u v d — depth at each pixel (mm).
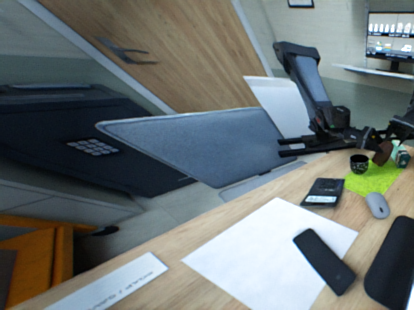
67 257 573
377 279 270
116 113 718
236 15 1107
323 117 411
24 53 670
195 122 484
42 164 642
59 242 600
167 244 284
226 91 1292
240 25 1150
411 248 324
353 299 250
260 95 999
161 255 269
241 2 1092
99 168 763
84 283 228
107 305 212
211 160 570
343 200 424
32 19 649
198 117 485
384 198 413
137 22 833
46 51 700
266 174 778
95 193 788
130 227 825
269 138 695
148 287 233
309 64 372
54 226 635
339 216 379
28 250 560
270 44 1360
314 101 404
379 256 303
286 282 258
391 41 825
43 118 596
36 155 623
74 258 689
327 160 579
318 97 412
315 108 417
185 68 1051
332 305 241
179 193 1040
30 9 634
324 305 240
